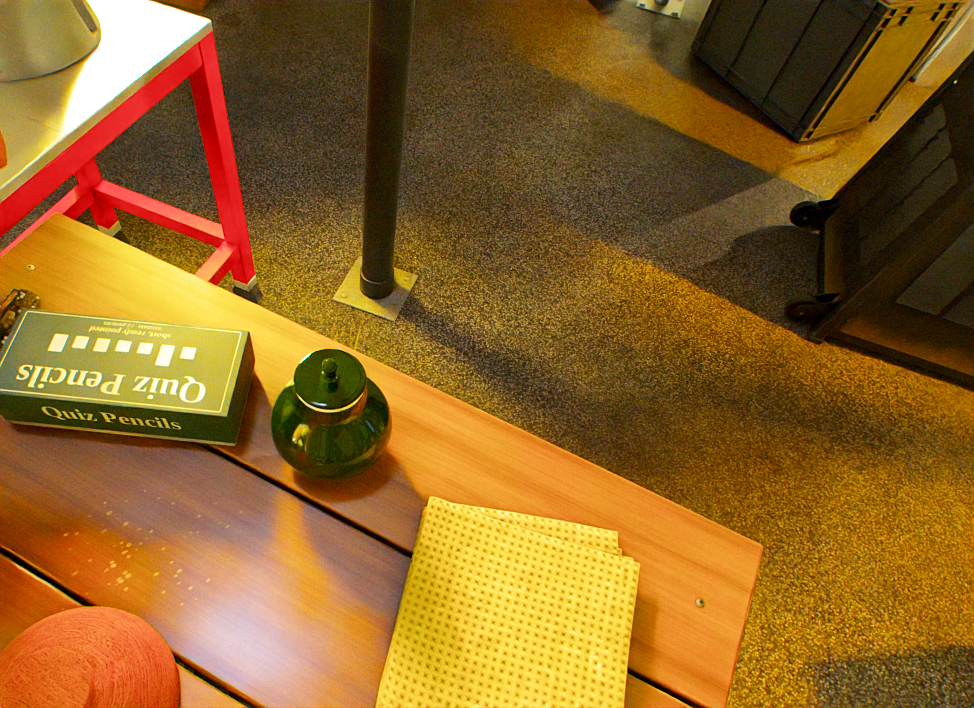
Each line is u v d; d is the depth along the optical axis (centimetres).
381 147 116.6
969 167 120.7
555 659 39.5
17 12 78.9
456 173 179.5
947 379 153.4
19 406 43.8
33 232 56.5
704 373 148.8
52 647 34.0
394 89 106.8
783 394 147.3
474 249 164.4
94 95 83.2
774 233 176.2
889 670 116.3
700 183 185.1
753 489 133.8
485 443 48.4
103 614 37.4
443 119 192.2
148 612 40.5
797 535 129.1
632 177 184.2
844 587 124.0
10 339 44.8
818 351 154.9
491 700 38.0
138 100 87.9
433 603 40.7
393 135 114.7
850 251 153.5
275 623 40.7
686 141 195.3
